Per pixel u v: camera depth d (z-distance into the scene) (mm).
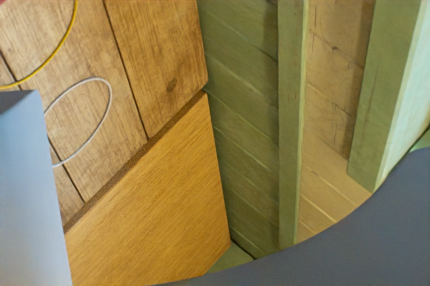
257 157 1362
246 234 1786
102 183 1182
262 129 1248
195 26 1104
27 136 148
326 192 1254
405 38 753
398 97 844
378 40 790
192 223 1595
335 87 973
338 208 1268
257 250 1820
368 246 86
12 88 870
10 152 137
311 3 869
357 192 1165
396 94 841
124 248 1403
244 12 1001
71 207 1153
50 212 163
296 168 1248
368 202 95
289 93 1064
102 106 1045
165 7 1012
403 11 723
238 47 1090
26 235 144
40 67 882
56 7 842
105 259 1368
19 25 813
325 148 1131
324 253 85
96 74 985
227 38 1094
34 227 150
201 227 1653
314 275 81
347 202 1222
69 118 1000
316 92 1023
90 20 904
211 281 81
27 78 875
